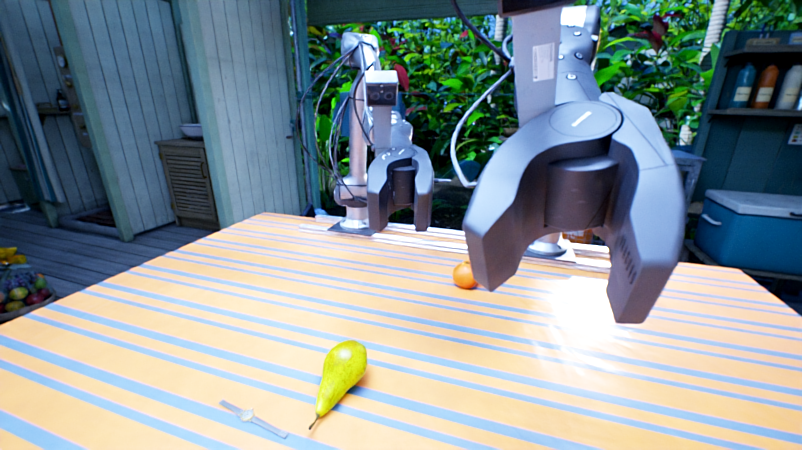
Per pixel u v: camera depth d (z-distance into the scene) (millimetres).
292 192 3042
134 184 2814
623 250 167
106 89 2539
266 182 2708
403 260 809
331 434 382
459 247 842
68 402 414
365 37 728
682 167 1867
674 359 502
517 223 200
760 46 1674
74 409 405
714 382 460
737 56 1850
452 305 632
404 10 2472
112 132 2613
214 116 2149
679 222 148
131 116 2729
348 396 432
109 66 2539
